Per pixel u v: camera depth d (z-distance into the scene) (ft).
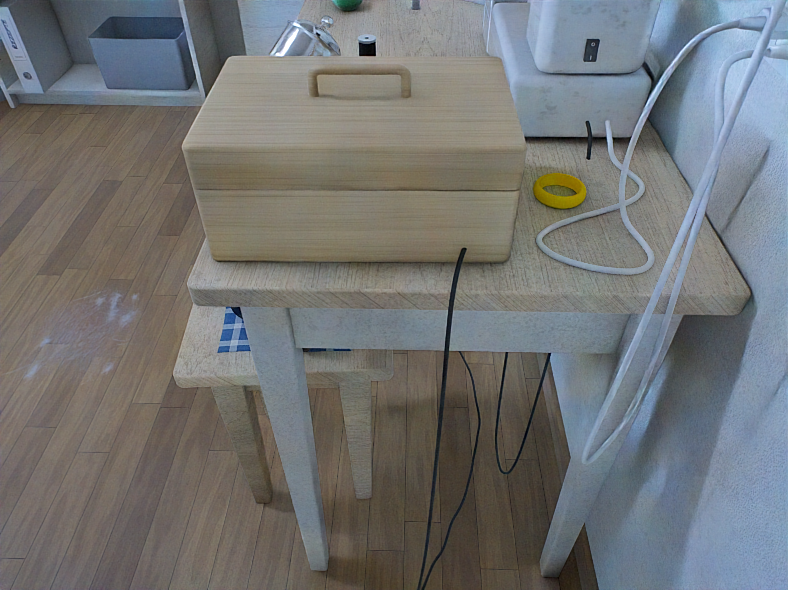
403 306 1.943
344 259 1.987
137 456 4.244
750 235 1.942
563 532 3.225
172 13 8.083
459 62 2.140
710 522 2.169
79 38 8.346
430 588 3.587
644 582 2.755
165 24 8.119
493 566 3.679
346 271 1.969
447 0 3.924
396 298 1.920
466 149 1.713
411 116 1.844
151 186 6.751
